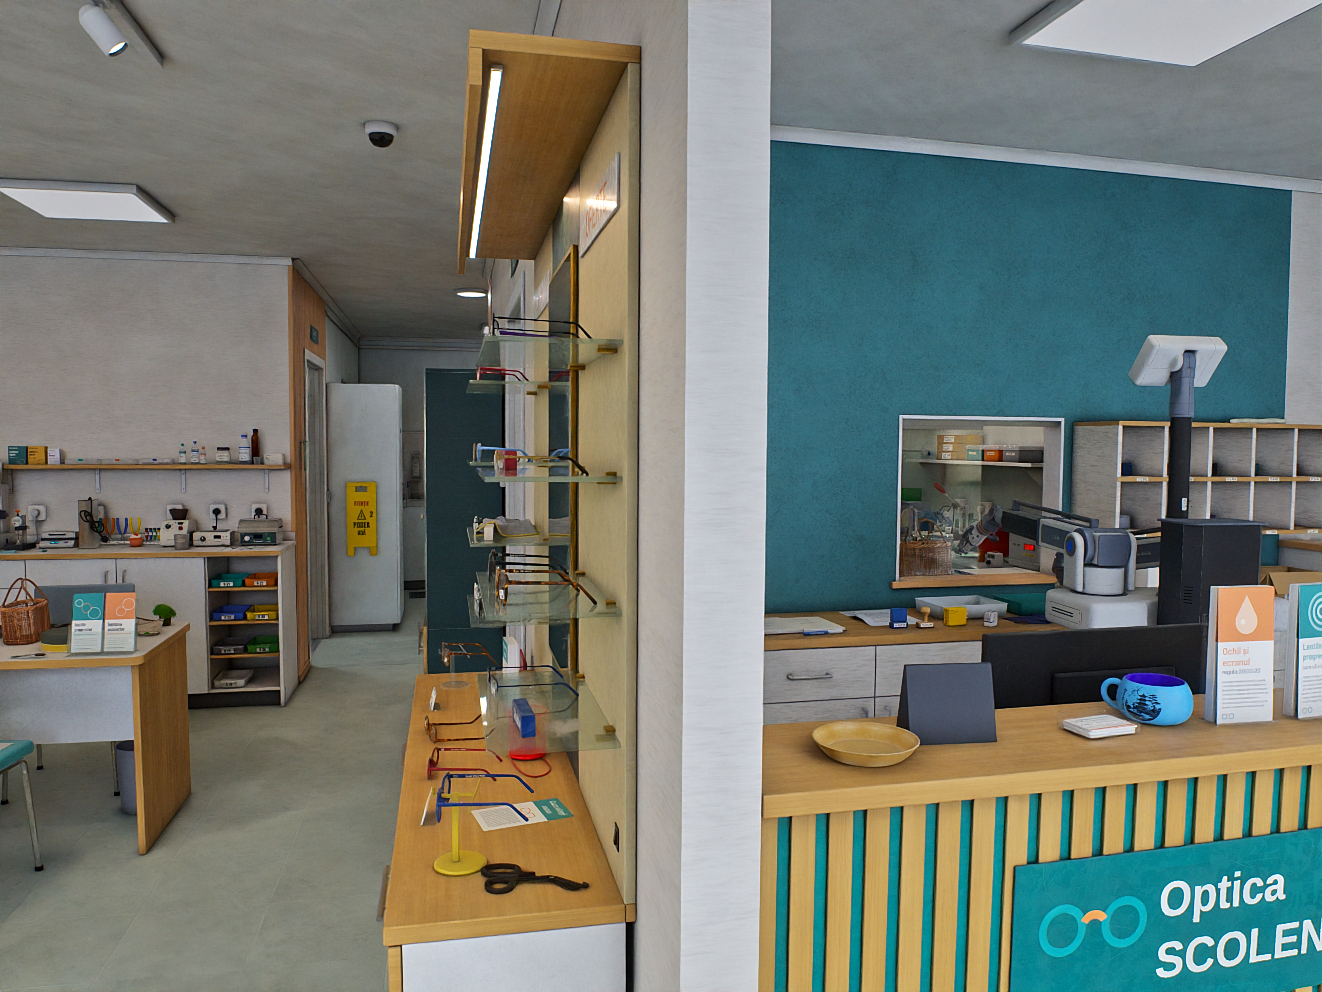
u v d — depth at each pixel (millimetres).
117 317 5448
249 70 2766
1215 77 2748
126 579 5052
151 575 5080
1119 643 1714
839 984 1256
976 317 3498
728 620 1118
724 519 1110
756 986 1155
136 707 3328
